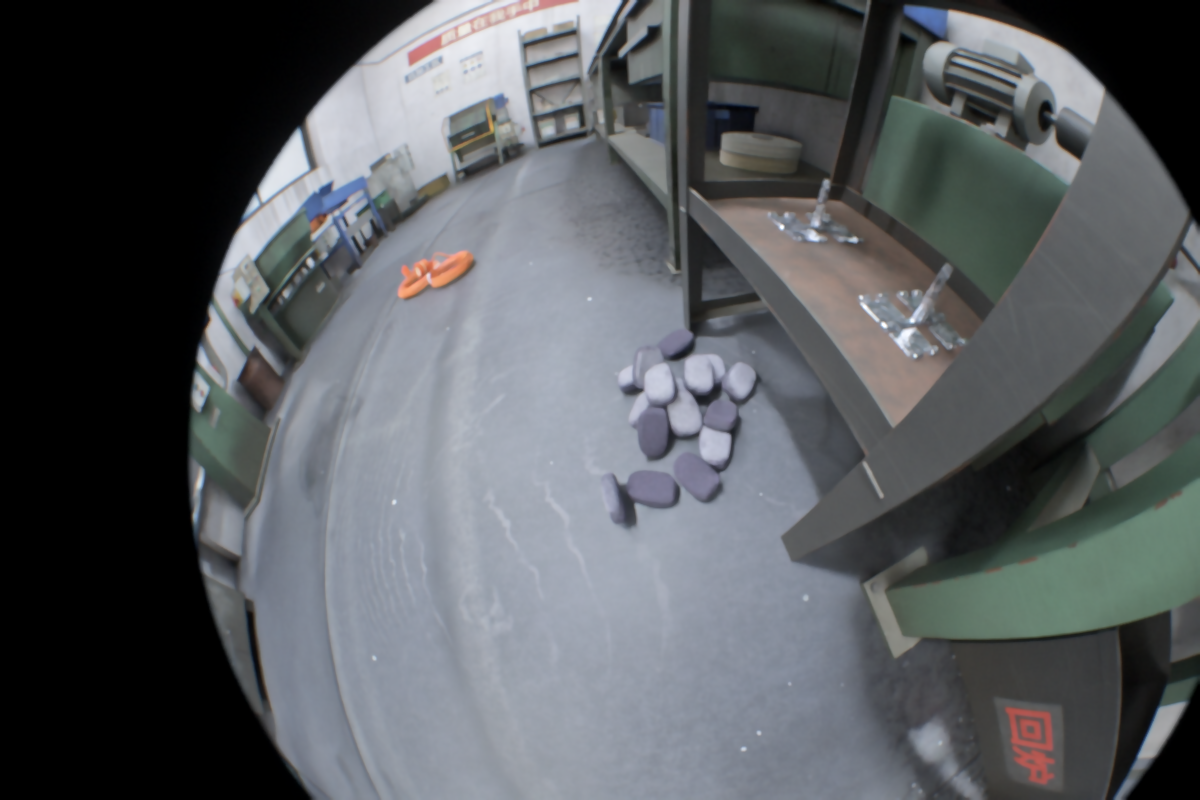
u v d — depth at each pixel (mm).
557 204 1011
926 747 281
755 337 615
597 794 249
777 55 283
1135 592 60
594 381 548
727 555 424
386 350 604
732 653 364
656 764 284
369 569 341
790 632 378
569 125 2152
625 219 885
